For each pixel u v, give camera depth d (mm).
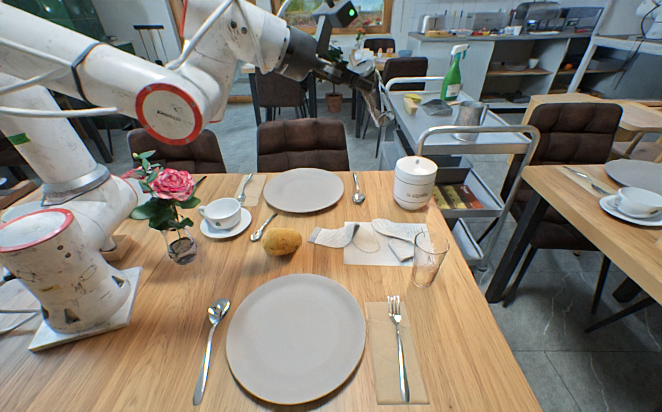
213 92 415
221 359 543
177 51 3881
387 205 930
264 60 450
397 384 500
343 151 1262
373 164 2729
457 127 1060
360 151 2958
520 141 1164
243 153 2970
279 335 571
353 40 3814
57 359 550
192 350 557
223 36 411
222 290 671
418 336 573
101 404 487
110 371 529
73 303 556
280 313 611
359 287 673
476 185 1495
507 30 3395
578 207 904
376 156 2815
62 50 331
